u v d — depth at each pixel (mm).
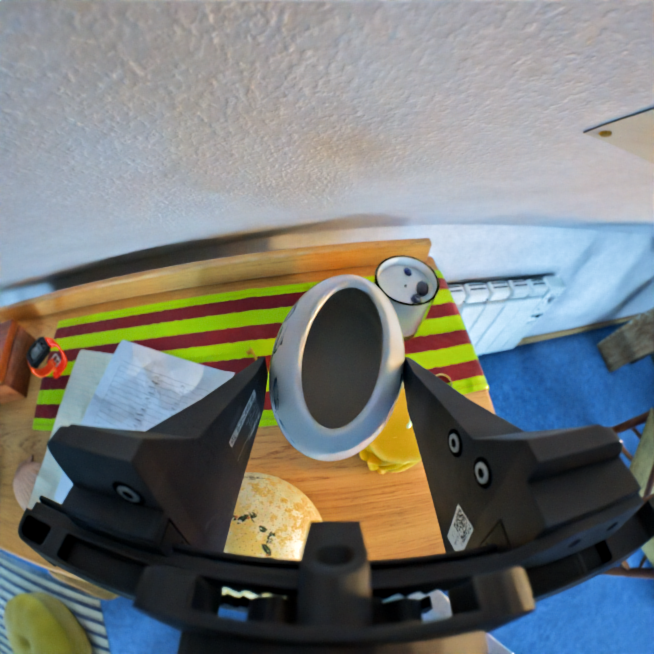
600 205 347
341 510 314
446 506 82
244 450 99
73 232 248
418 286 376
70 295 432
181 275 456
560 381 1295
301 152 184
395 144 180
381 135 165
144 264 662
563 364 1346
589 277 994
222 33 62
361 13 60
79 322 446
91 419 354
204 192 241
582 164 183
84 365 401
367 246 474
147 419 361
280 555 173
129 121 98
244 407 100
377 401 103
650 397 1199
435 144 180
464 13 56
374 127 152
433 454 93
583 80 74
